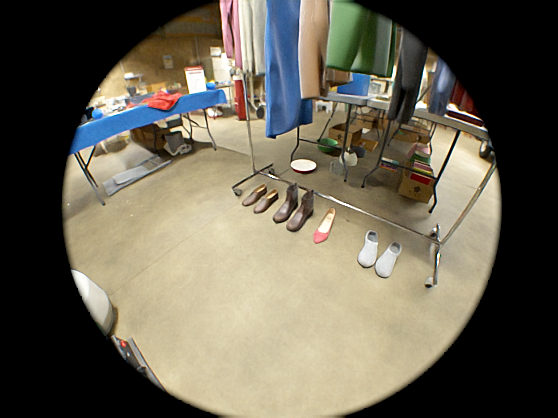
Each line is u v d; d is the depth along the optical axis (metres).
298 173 1.736
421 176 1.282
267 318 0.737
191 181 1.664
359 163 1.917
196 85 1.677
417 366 0.523
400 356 0.569
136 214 1.291
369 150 2.185
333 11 0.404
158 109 1.443
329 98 1.122
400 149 2.321
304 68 0.703
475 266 0.844
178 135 2.135
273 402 0.481
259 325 0.713
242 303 0.790
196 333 0.672
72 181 1.869
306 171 1.700
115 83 3.819
